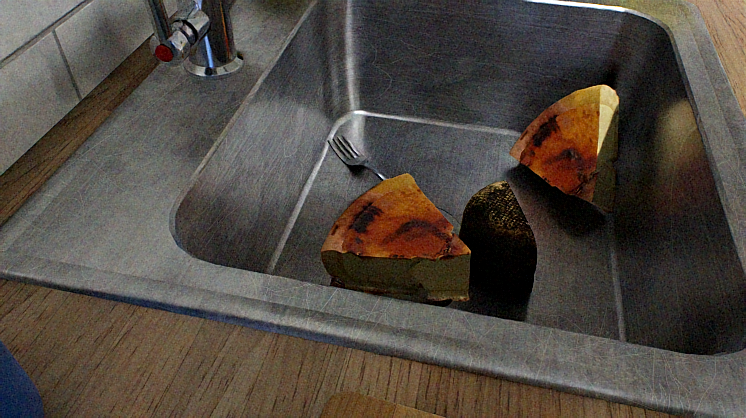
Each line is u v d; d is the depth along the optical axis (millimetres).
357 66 734
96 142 437
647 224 536
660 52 604
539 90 707
